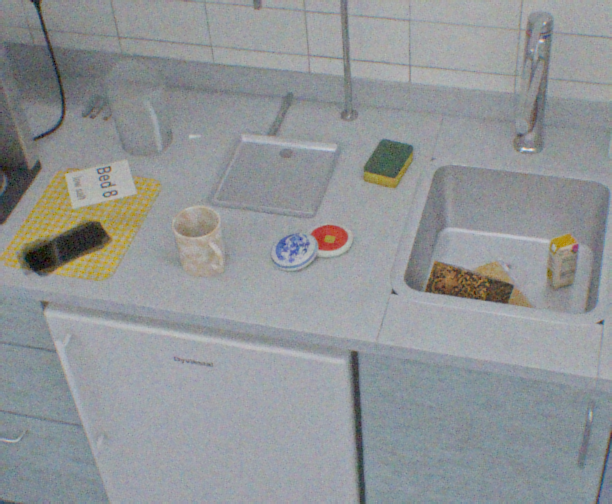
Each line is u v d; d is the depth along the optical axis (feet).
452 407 6.054
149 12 7.129
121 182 6.744
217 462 6.935
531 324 5.719
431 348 5.649
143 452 7.087
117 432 6.999
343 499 6.850
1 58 6.261
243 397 6.364
